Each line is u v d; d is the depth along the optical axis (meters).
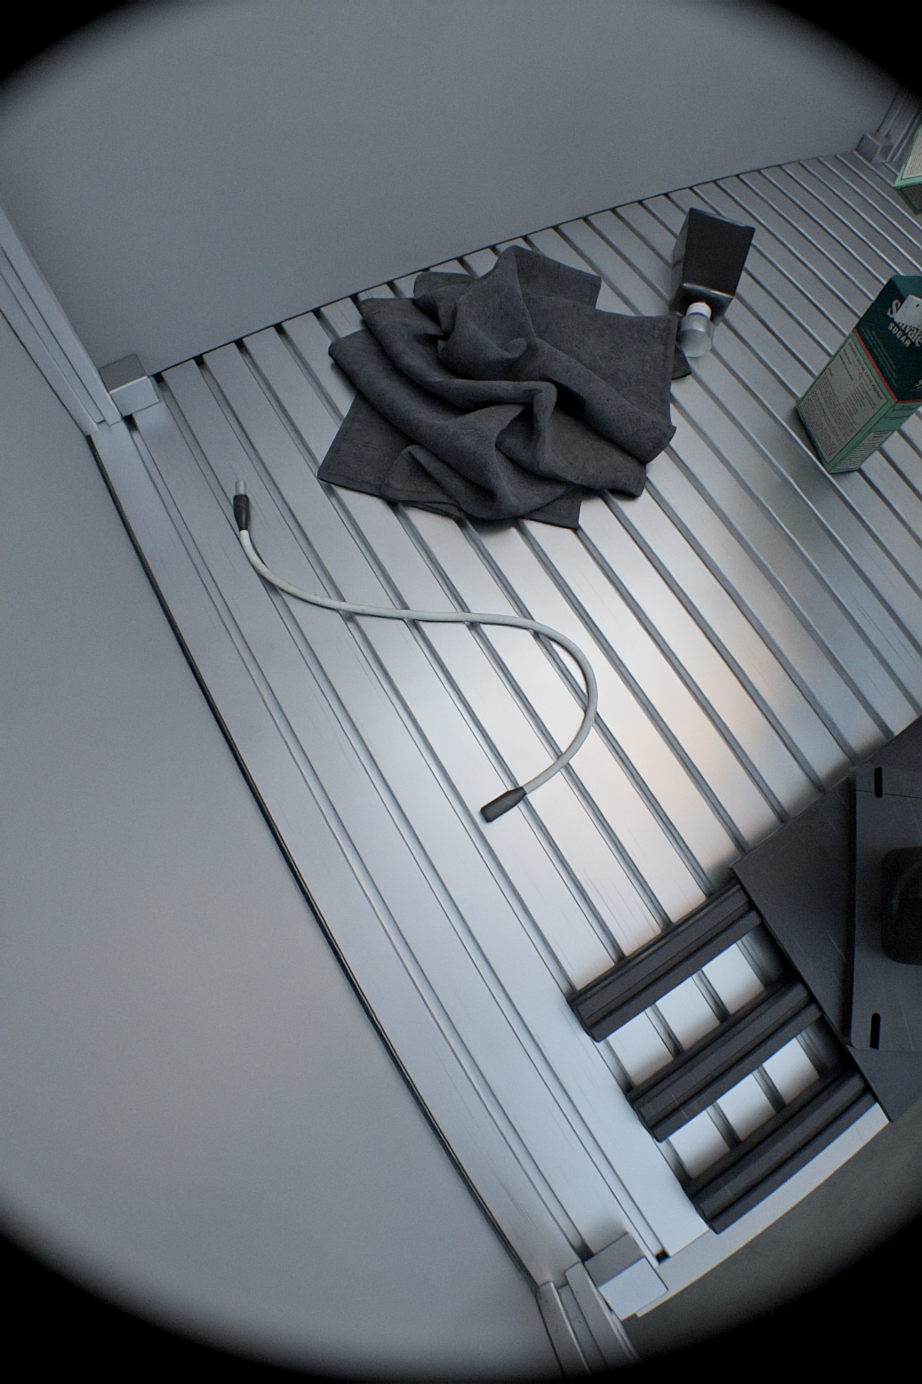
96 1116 0.110
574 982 0.457
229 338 0.629
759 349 0.675
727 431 0.632
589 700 0.523
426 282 0.649
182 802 0.292
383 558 0.561
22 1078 0.097
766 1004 0.435
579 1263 0.389
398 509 0.593
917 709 0.550
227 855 0.319
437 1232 0.275
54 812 0.165
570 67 0.539
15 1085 0.094
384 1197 0.239
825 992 0.428
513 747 0.512
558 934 0.467
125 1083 0.126
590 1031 0.419
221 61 0.399
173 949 0.192
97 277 0.497
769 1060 0.443
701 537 0.588
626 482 0.580
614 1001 0.431
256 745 0.501
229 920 0.264
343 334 0.645
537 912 0.472
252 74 0.419
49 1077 0.104
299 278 0.611
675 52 0.569
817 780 0.521
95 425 0.583
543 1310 0.356
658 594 0.565
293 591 0.538
